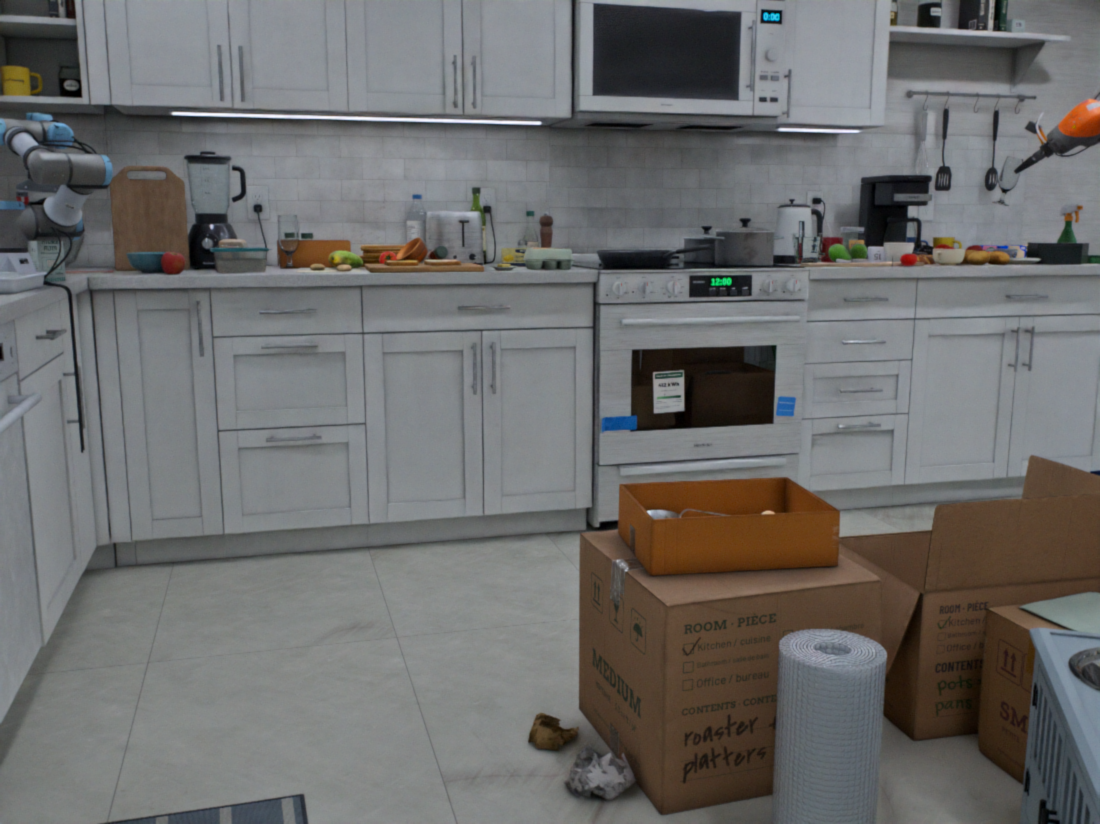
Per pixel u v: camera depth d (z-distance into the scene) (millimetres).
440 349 3386
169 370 3186
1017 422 4027
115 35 3221
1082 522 2193
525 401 3501
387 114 3535
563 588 3122
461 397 3440
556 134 3957
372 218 3833
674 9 3599
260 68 3353
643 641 1960
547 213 3830
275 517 3341
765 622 1927
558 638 2749
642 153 4058
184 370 3197
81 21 3192
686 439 3625
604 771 1998
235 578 3203
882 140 4317
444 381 3416
